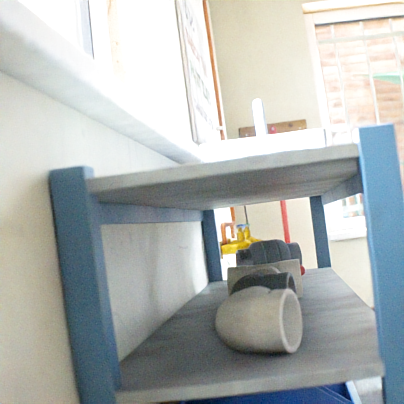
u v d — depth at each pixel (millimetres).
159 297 1001
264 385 551
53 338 535
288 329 674
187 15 1828
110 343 576
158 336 861
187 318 1006
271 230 2838
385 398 545
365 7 2951
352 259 2797
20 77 519
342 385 1062
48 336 525
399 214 539
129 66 1560
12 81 516
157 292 991
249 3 2867
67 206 571
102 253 592
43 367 503
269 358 631
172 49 1549
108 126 815
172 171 563
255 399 910
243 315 643
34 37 441
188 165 562
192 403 919
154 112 892
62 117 639
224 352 694
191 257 1393
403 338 537
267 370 580
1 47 432
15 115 515
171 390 560
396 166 540
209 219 1630
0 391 419
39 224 541
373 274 552
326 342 669
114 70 1564
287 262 1073
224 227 1974
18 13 413
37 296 514
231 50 2872
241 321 642
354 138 566
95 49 1518
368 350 598
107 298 587
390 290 539
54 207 572
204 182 629
